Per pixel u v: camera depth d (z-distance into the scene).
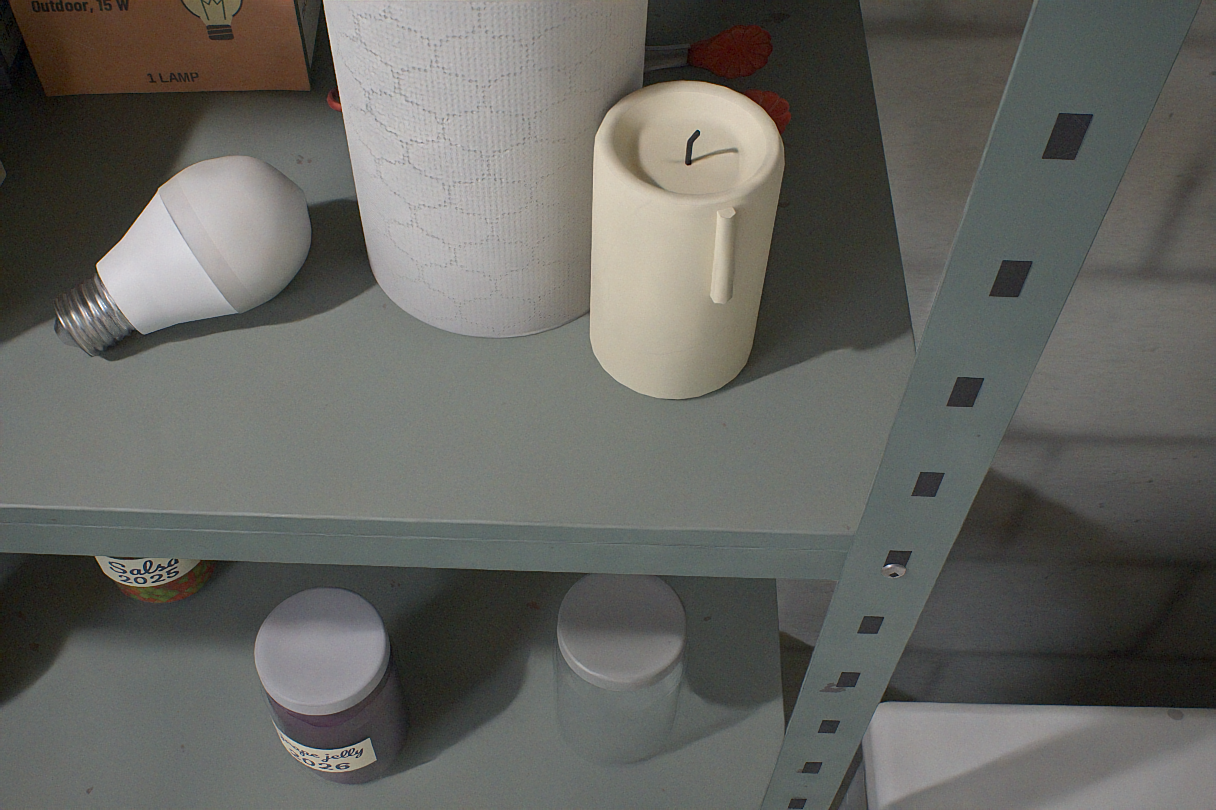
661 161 0.434
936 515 0.441
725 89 0.441
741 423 0.485
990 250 0.337
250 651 0.837
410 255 0.481
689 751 0.804
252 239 0.472
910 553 0.461
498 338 0.507
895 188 0.864
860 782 0.934
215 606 0.856
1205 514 1.179
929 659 1.428
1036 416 1.064
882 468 0.419
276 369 0.495
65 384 0.488
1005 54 0.774
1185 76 0.783
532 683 0.829
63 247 0.531
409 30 0.395
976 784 0.856
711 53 0.591
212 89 0.590
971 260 0.340
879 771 0.867
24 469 0.465
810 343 0.509
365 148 0.453
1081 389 1.034
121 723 0.805
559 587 0.871
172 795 0.779
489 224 0.457
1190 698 1.498
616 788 0.788
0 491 0.459
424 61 0.403
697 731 0.812
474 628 0.851
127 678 0.824
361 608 0.722
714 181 0.428
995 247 0.336
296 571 0.874
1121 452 1.103
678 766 0.798
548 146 0.434
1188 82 0.786
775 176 0.420
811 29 0.629
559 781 0.790
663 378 0.478
